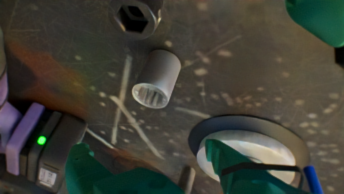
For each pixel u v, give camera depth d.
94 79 0.346
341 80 0.254
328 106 0.279
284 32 0.236
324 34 0.063
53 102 0.408
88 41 0.303
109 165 0.509
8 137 0.393
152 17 0.218
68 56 0.328
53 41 0.317
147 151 0.437
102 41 0.297
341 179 0.358
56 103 0.408
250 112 0.315
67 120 0.403
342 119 0.287
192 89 0.313
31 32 0.316
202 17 0.246
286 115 0.303
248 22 0.238
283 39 0.240
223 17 0.240
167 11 0.251
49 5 0.281
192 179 0.429
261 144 0.315
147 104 0.280
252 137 0.320
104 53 0.309
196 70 0.291
